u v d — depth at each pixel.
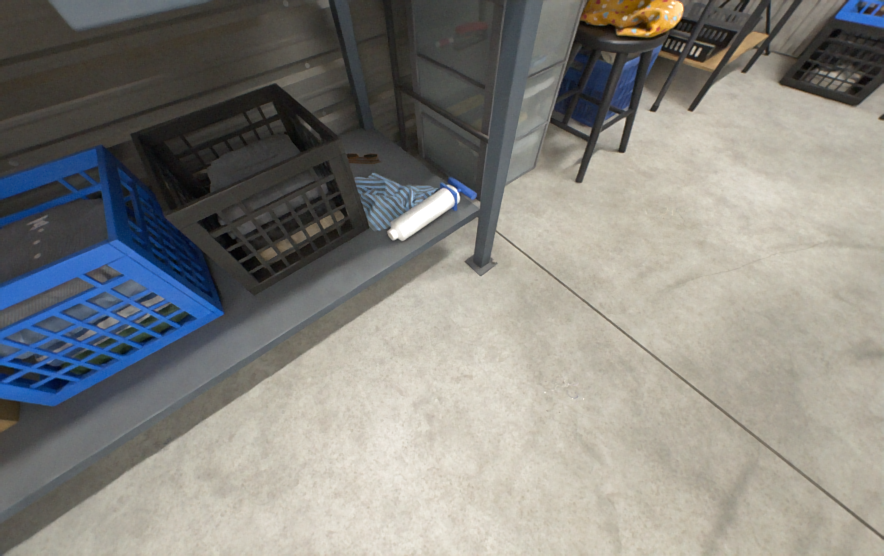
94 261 0.456
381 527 0.621
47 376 0.586
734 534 0.595
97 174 0.788
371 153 0.990
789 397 0.730
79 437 0.556
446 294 0.928
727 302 0.878
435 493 0.649
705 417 0.712
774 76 1.615
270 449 0.708
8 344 0.464
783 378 0.755
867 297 0.870
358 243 0.797
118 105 0.733
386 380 0.788
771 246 0.985
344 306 0.917
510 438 0.703
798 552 0.577
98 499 0.665
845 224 1.025
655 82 1.626
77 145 0.746
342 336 0.862
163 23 0.699
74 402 0.592
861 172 1.168
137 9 0.209
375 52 1.036
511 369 0.792
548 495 0.640
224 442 0.720
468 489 0.651
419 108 1.132
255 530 0.625
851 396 0.726
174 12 0.694
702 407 0.724
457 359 0.812
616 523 0.611
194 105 0.836
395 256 0.768
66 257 0.438
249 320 0.680
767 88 1.548
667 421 0.710
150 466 0.697
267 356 0.837
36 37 0.602
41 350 0.499
